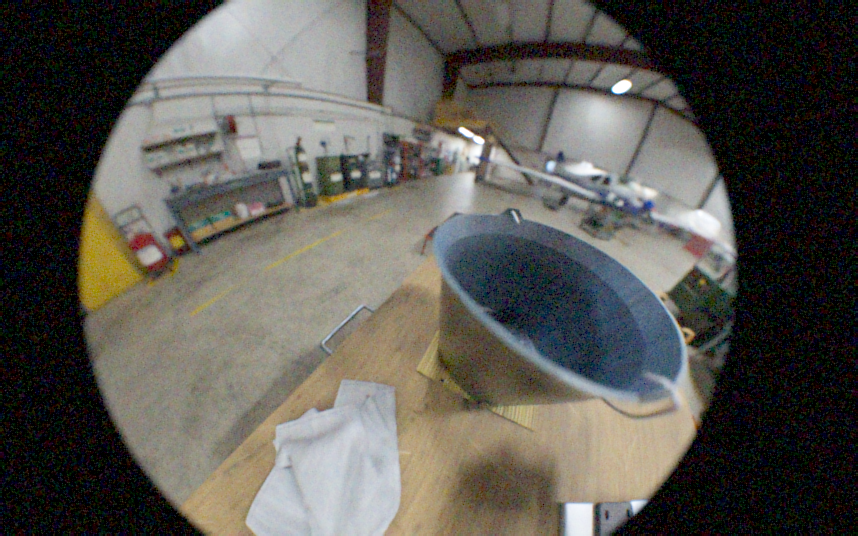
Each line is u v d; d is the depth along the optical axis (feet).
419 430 0.717
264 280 4.887
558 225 11.056
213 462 1.428
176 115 3.761
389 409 0.754
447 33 14.155
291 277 5.074
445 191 16.528
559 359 0.795
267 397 2.437
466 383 0.742
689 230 16.900
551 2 6.191
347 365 0.963
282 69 7.526
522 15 8.957
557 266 0.904
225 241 7.014
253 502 0.358
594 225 10.254
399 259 6.118
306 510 0.366
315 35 7.501
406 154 17.583
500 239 1.019
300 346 3.317
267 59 6.465
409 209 10.901
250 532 0.279
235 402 2.237
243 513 0.329
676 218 18.759
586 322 0.719
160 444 1.242
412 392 0.864
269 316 3.837
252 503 0.373
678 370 0.201
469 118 20.588
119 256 3.225
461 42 15.790
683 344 0.244
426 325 1.225
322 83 10.218
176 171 4.844
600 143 23.125
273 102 7.055
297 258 5.938
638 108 15.207
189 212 6.049
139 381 1.816
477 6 9.095
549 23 8.655
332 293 4.626
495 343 0.381
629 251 8.897
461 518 0.422
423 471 0.577
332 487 0.416
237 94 5.412
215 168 6.345
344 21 8.066
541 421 0.710
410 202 12.318
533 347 1.040
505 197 17.042
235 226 8.455
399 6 9.797
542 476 0.507
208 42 3.524
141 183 3.704
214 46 3.892
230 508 0.324
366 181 14.338
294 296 4.443
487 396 0.672
